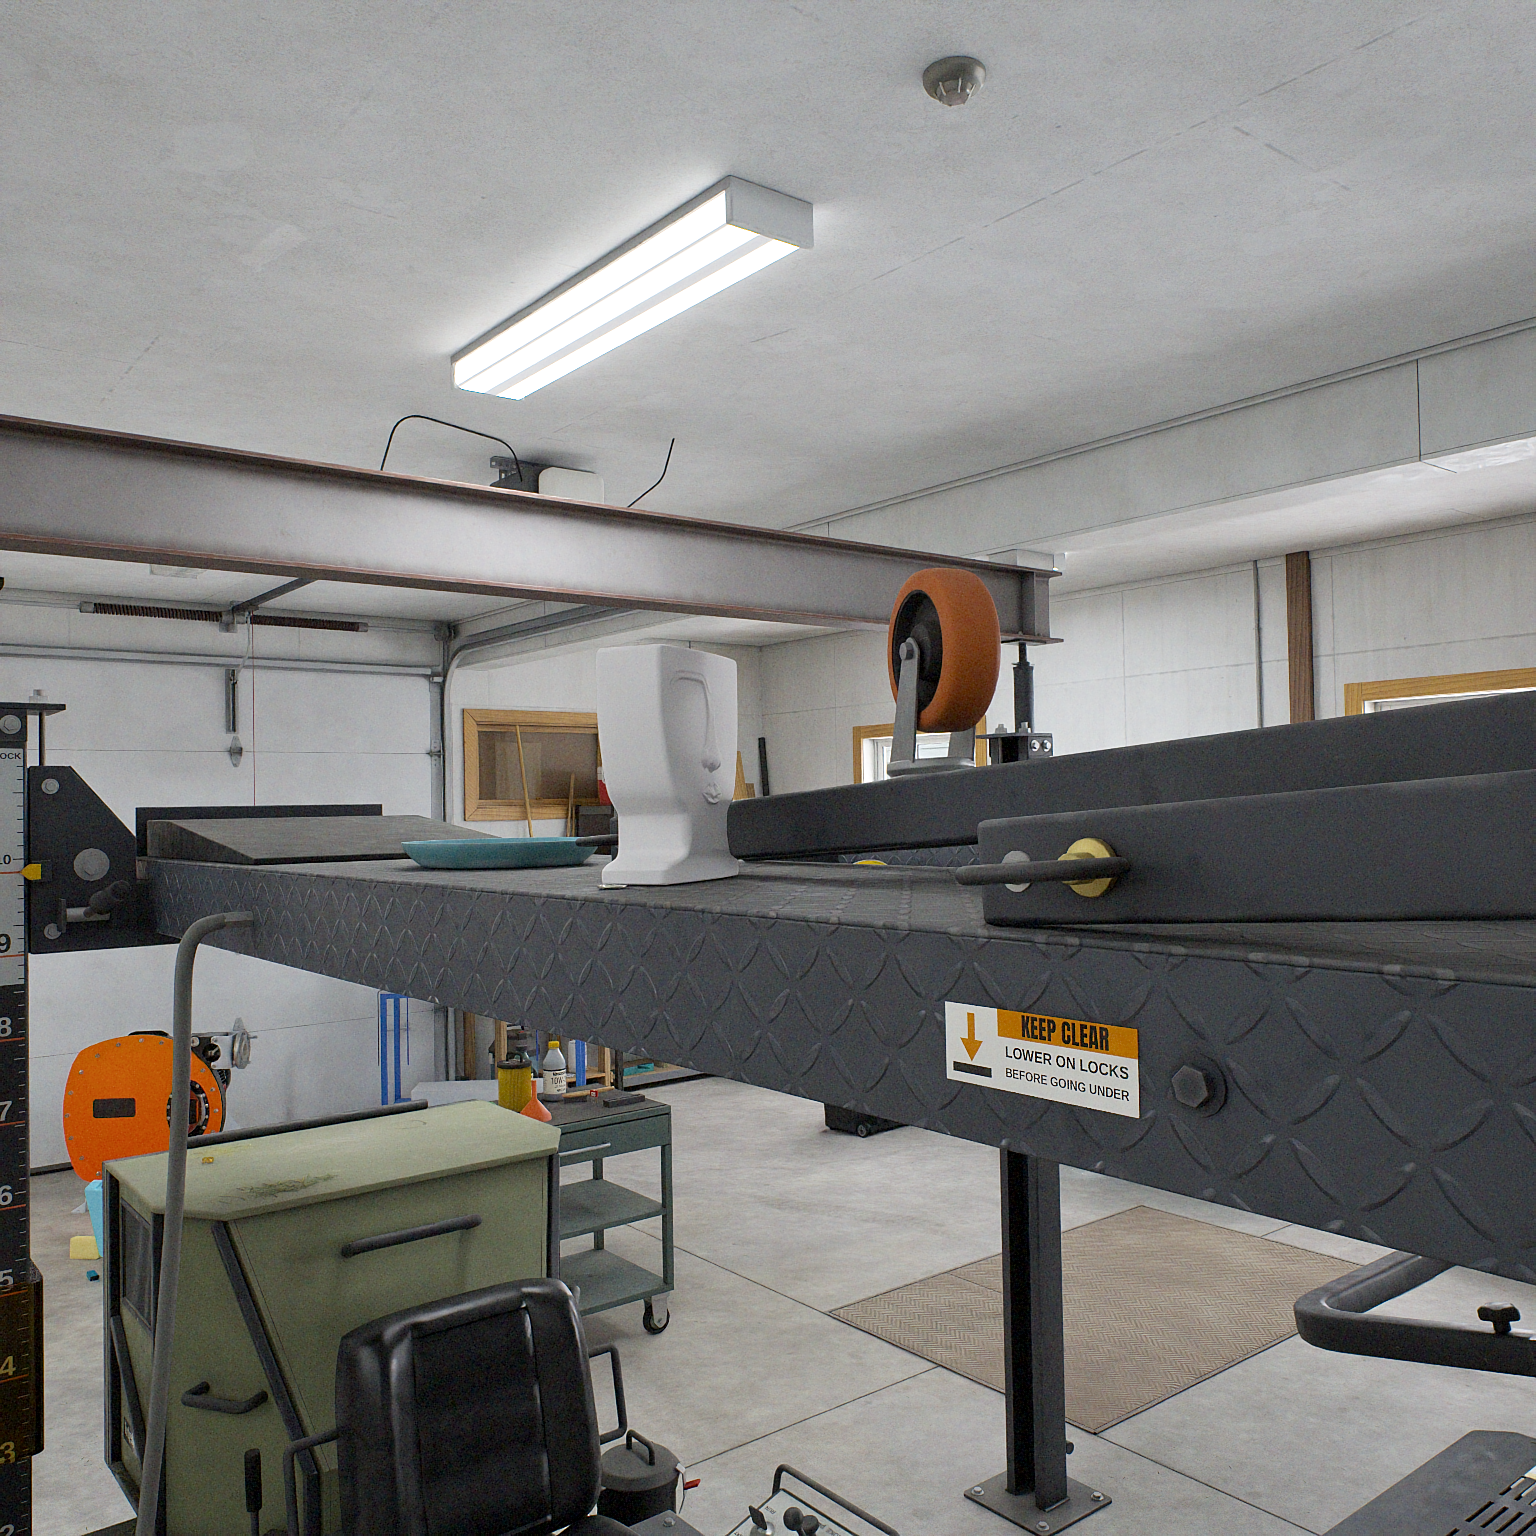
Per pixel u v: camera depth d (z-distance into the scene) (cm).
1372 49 210.5
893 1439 378.5
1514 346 336.0
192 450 295.9
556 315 301.1
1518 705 70.9
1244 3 197.7
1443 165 250.0
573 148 237.4
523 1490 208.2
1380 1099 52.8
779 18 199.3
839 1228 567.3
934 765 117.5
